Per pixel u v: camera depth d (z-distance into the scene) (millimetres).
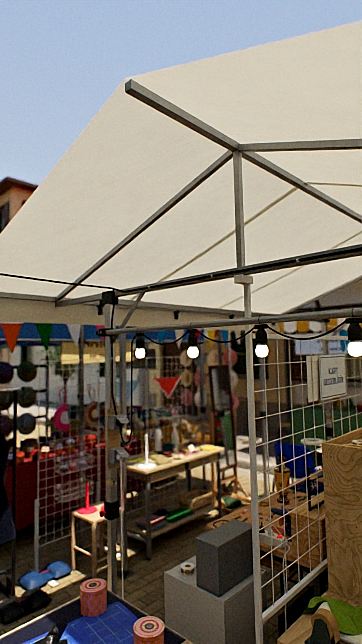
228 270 1579
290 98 1102
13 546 2995
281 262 1412
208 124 1446
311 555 1979
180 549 3697
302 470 4176
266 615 1500
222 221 2128
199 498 4164
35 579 3125
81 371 3844
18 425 6295
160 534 4011
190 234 2170
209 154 1616
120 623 1619
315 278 3394
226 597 1876
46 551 3712
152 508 4689
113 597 1796
